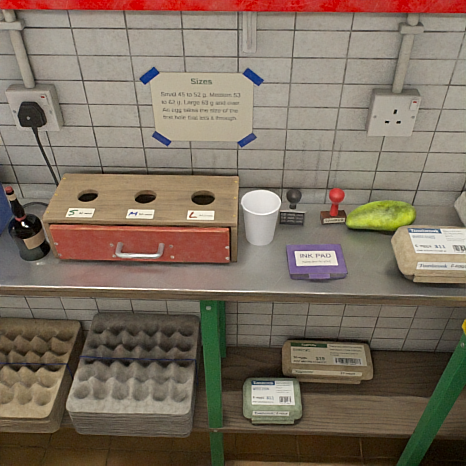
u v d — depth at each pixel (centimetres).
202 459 154.1
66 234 93.5
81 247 95.7
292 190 102.3
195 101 97.0
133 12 86.3
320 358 138.5
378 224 102.2
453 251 90.6
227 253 95.5
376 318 140.1
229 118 99.2
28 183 112.1
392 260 98.9
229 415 133.3
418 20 84.3
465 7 65.9
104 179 101.9
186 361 131.9
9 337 140.4
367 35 87.6
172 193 98.3
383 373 142.9
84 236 93.7
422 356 147.2
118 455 155.1
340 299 93.5
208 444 157.6
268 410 127.5
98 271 96.8
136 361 127.0
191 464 152.9
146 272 96.6
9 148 106.0
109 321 139.3
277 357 147.1
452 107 96.2
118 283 94.4
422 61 90.4
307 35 87.9
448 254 90.1
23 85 95.1
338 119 98.8
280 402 128.5
